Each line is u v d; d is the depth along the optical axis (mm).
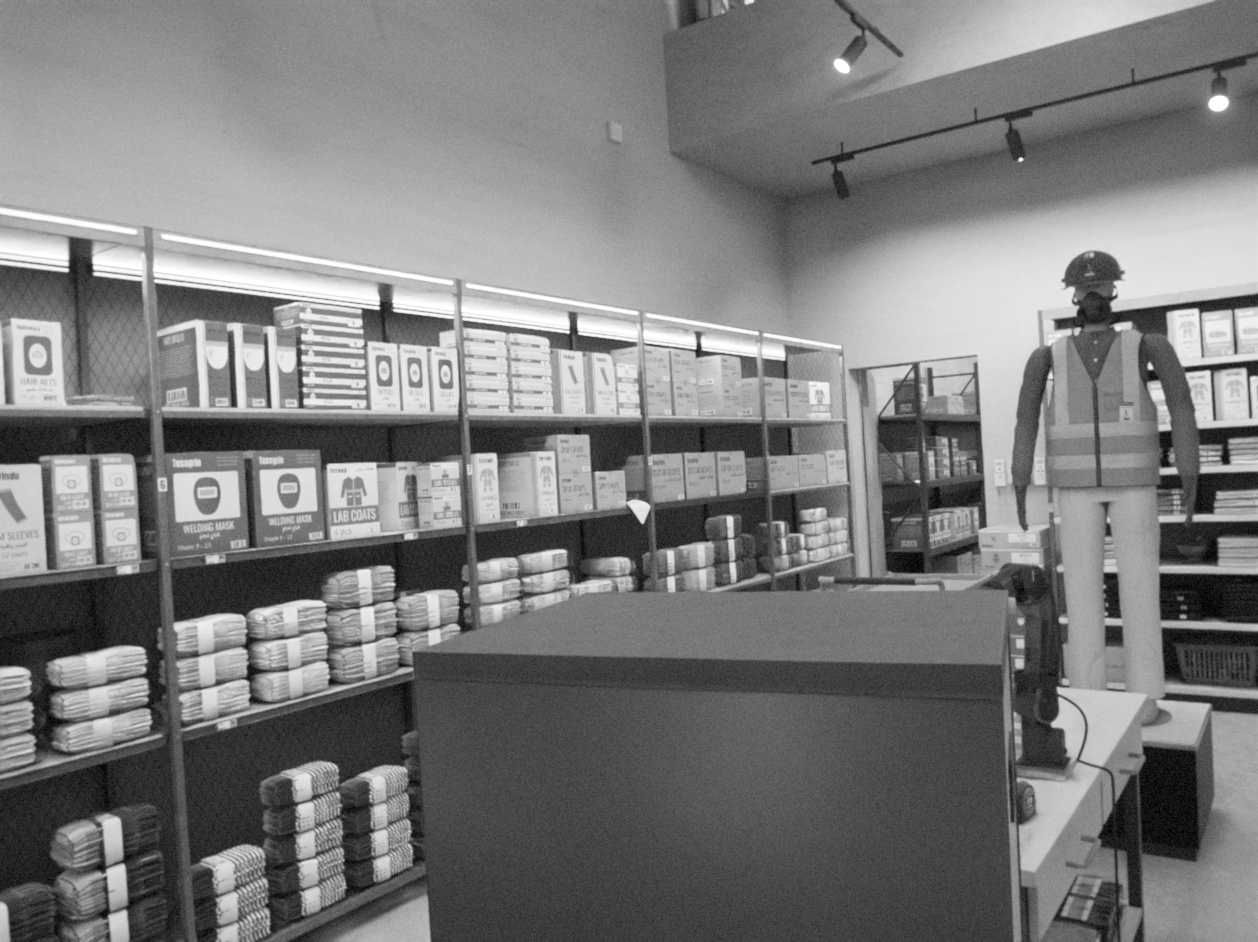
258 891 2856
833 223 6737
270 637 2949
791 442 6772
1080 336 3673
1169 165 5489
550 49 4877
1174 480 5509
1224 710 5027
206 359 2807
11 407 2361
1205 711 3640
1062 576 5920
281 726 3423
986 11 4628
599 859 986
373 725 3789
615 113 5312
